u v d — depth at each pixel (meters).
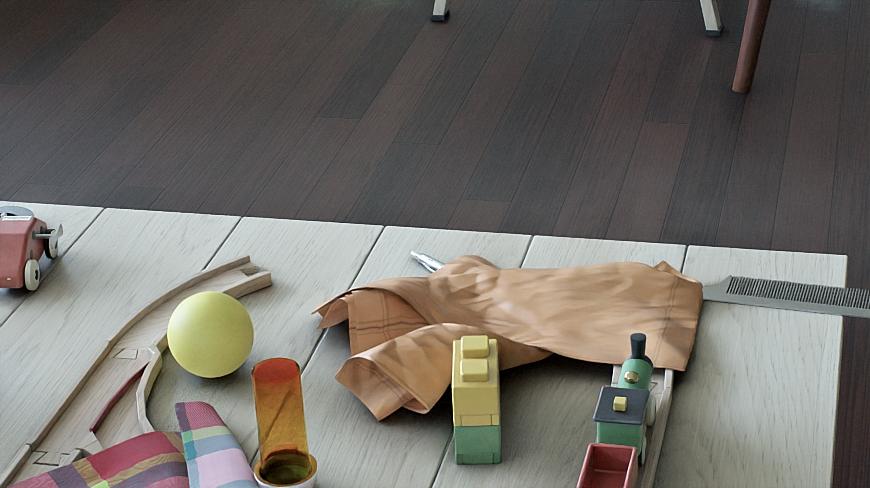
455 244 1.525
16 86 3.379
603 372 1.329
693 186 2.844
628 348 1.331
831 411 1.267
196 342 1.314
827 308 1.393
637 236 2.701
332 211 2.832
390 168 2.964
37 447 1.269
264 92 3.288
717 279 1.446
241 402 1.319
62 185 2.973
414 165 2.970
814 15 3.490
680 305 1.391
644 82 3.235
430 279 1.428
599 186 2.862
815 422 1.256
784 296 1.413
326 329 1.411
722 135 3.012
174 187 2.943
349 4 3.687
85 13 3.724
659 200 2.806
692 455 1.228
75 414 1.305
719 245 2.662
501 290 1.417
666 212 2.768
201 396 1.329
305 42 3.506
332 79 3.327
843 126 3.018
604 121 3.089
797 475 1.200
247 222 1.584
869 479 2.118
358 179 2.933
